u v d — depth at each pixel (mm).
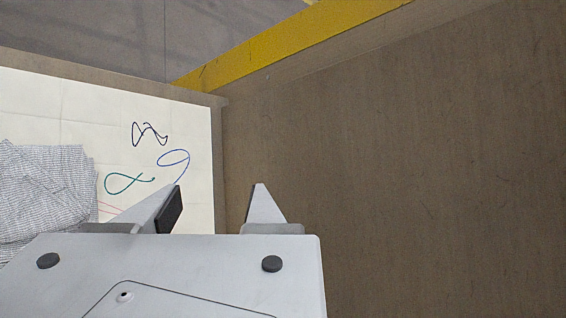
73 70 444
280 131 511
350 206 426
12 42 1150
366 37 447
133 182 484
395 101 392
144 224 142
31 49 1188
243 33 1941
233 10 1906
